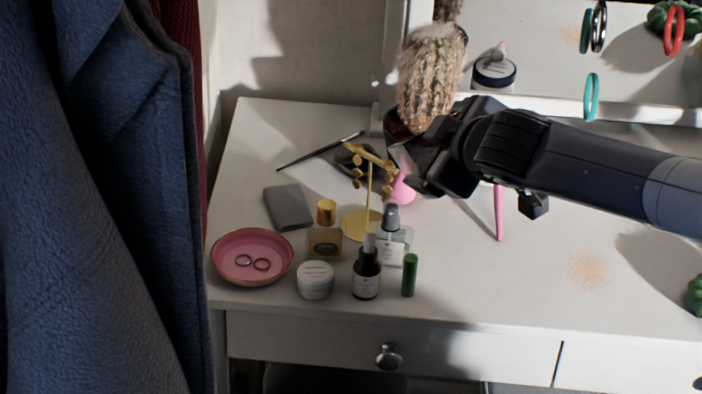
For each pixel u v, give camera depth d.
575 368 1.588
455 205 1.688
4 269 0.755
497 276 1.590
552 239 1.644
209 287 1.559
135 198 0.742
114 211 0.750
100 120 0.696
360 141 1.784
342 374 2.209
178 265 0.778
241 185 1.705
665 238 1.653
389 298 1.554
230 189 1.698
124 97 0.683
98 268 0.716
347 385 2.225
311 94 1.865
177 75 0.675
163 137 0.707
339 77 1.838
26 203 0.675
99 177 0.733
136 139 0.711
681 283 1.591
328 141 1.782
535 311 1.546
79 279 0.711
